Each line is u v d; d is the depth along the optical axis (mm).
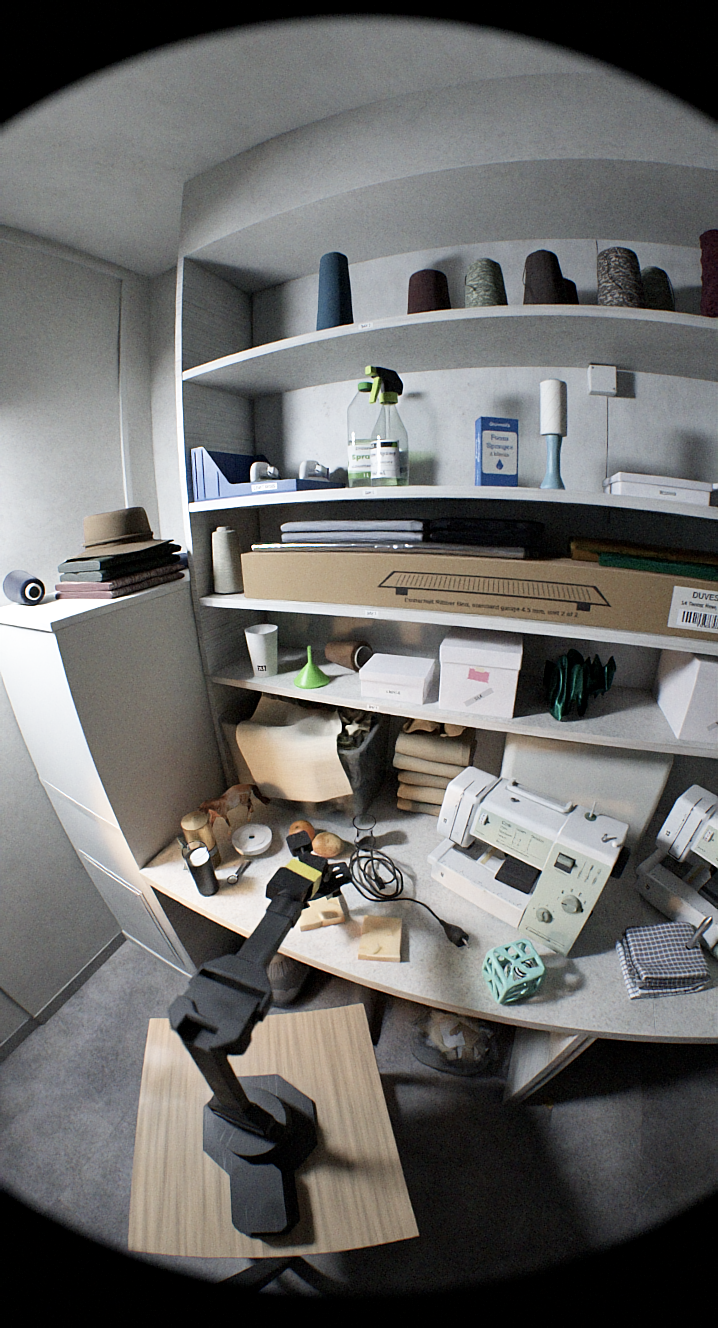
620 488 607
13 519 867
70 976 1043
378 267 797
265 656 1047
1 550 851
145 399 1193
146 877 884
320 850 955
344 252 757
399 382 732
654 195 388
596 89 258
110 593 820
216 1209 277
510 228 614
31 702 840
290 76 322
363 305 853
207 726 1143
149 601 895
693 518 655
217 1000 360
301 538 949
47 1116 589
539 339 622
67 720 770
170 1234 219
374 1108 472
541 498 644
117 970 1179
